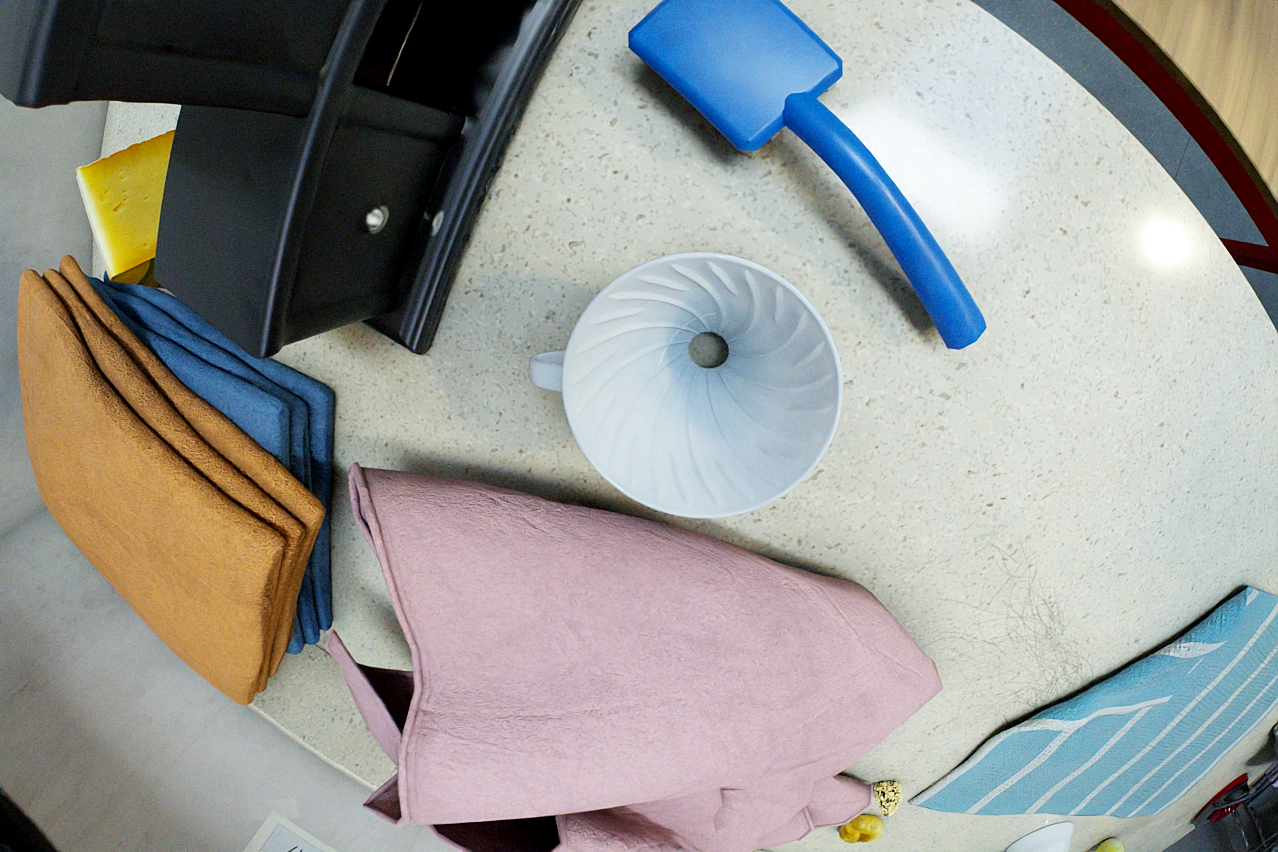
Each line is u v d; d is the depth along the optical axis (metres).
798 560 0.285
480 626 0.228
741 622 0.217
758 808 0.286
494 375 0.282
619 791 0.206
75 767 0.217
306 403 0.299
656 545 0.221
